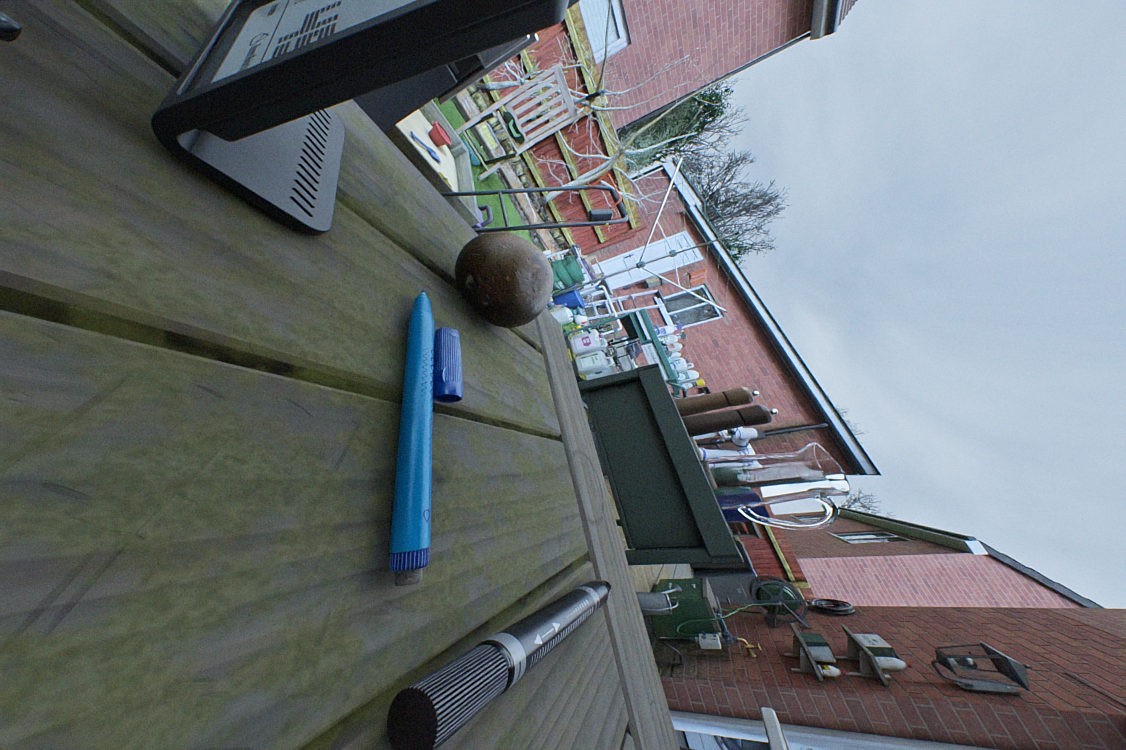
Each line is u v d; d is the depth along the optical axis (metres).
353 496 0.080
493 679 0.078
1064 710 1.513
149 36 0.077
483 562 0.111
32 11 0.060
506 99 2.800
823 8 4.431
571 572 0.171
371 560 0.078
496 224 3.085
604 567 0.207
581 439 0.269
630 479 0.609
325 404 0.082
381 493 0.087
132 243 0.060
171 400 0.057
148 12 0.079
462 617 0.095
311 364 0.084
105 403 0.050
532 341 0.253
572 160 5.271
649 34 4.794
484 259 0.150
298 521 0.067
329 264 0.100
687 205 5.887
